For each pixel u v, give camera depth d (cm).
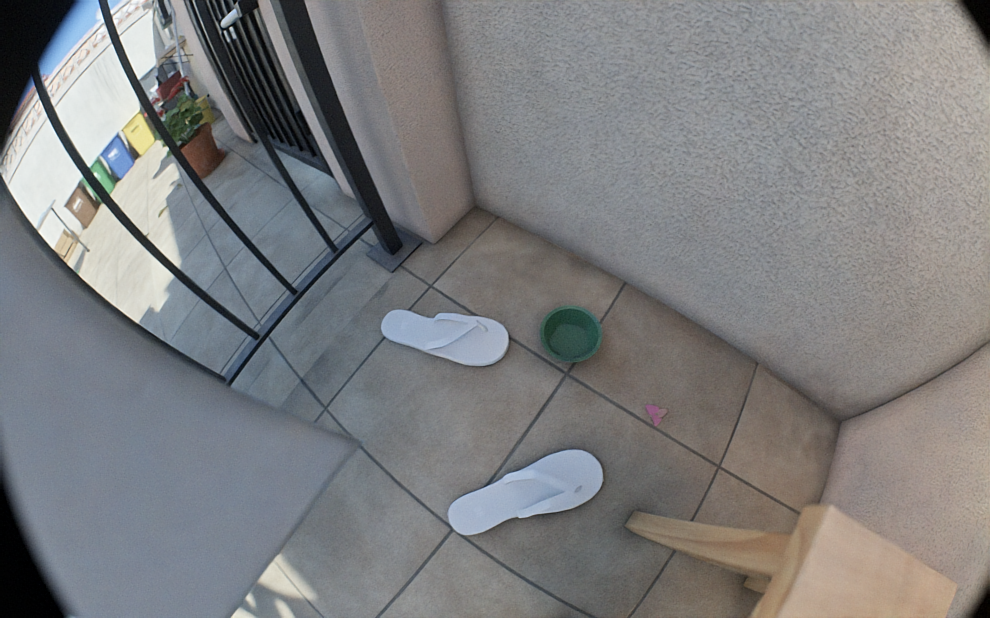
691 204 43.2
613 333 61.7
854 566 8.1
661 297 63.3
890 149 16.6
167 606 7.0
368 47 33.6
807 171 27.2
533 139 52.2
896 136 15.0
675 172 41.0
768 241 38.3
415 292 67.9
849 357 38.6
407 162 53.5
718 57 24.8
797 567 9.7
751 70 23.4
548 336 60.7
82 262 110.7
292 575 40.3
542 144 51.9
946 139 9.0
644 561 42.2
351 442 22.3
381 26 32.5
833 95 18.4
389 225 66.2
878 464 30.5
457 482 50.2
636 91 34.8
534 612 39.2
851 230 27.0
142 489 6.7
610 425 53.7
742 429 51.1
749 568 14.5
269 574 39.5
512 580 42.2
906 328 26.3
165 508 8.0
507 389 57.6
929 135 10.9
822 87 18.8
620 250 60.9
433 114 51.5
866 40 10.7
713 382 55.9
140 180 146.9
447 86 49.8
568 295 66.0
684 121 34.1
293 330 64.9
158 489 7.6
